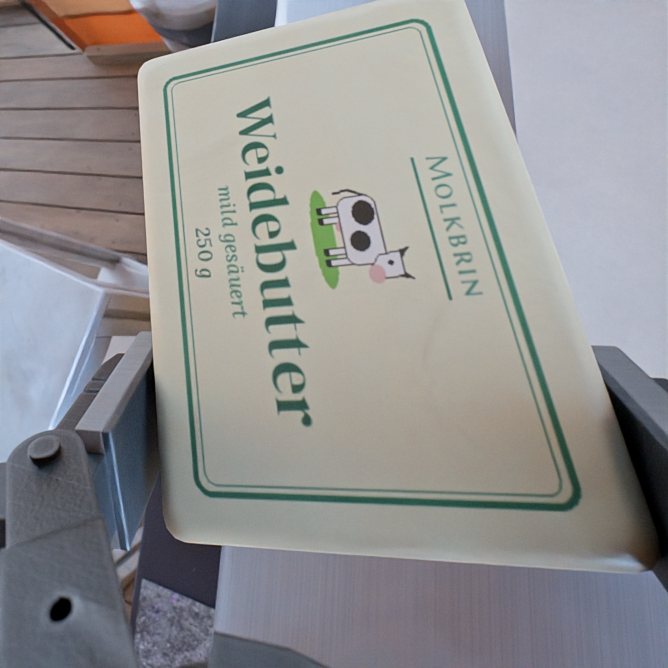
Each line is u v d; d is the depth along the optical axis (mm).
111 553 55
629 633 176
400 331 86
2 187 1688
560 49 243
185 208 108
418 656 195
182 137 114
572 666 179
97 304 427
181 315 101
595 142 226
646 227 209
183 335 99
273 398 90
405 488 79
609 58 234
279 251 98
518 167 88
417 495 78
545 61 244
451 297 85
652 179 214
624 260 209
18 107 1777
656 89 223
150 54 1563
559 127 233
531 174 231
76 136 1635
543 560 71
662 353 195
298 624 212
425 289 87
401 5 105
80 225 1521
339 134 101
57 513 67
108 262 1238
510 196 87
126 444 89
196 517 88
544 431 75
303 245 97
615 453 72
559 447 74
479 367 80
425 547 76
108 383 98
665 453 66
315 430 86
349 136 100
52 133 1678
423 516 77
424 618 197
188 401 95
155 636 317
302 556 219
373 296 89
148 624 321
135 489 91
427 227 90
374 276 90
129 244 1437
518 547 72
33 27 1879
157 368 100
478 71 96
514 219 85
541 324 79
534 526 72
